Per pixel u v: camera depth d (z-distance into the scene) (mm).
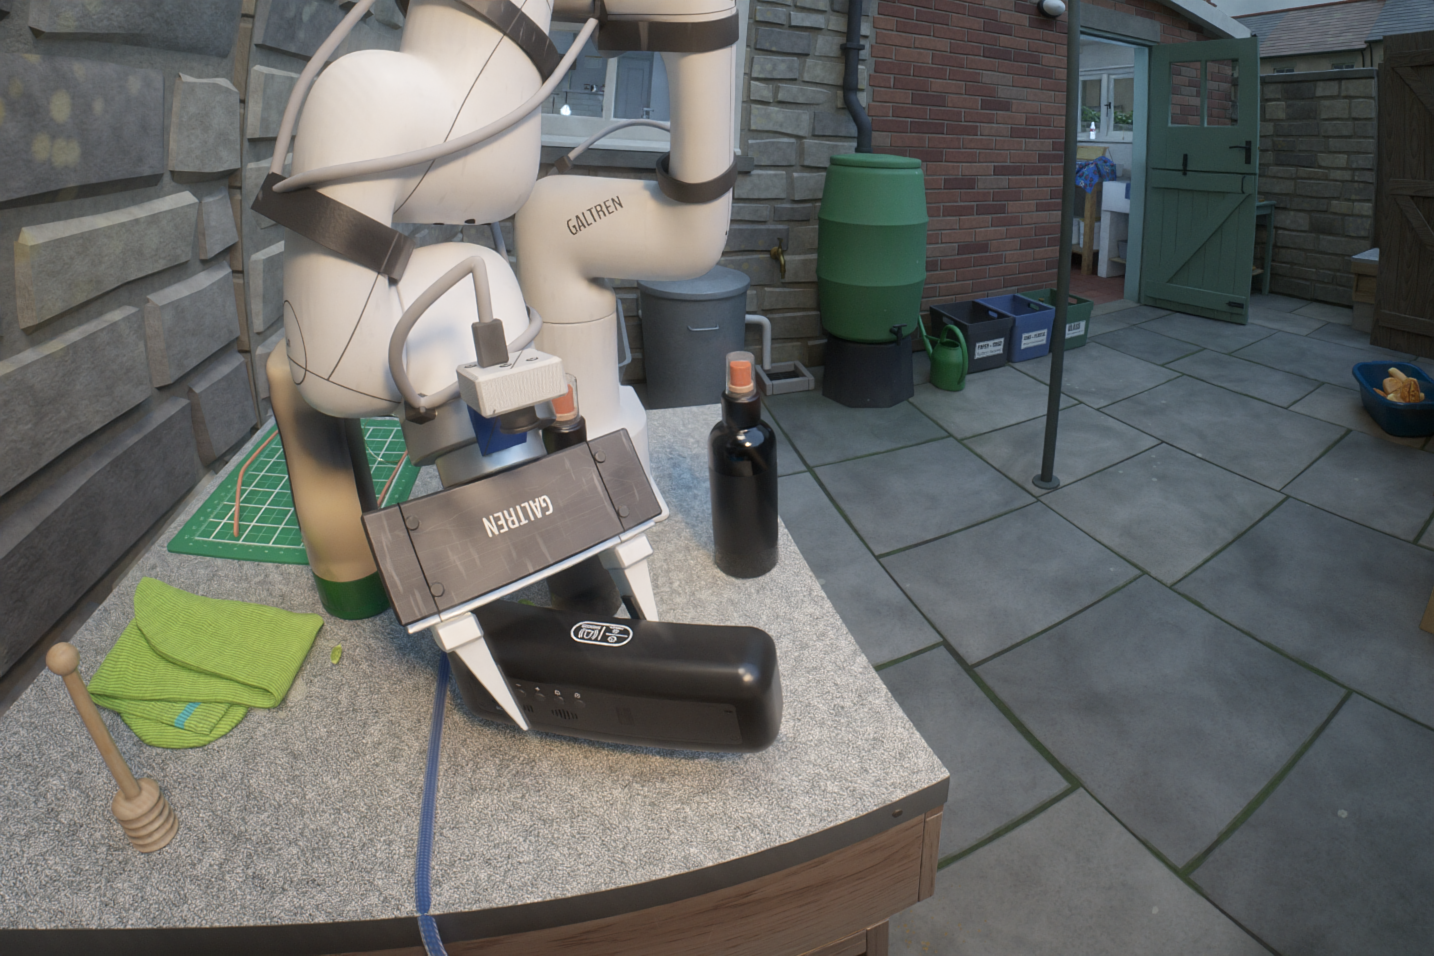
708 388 2038
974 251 3290
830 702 241
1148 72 4240
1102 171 5121
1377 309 2859
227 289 509
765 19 2699
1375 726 655
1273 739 697
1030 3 3581
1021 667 983
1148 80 4236
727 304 2110
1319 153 4059
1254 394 2419
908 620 1133
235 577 175
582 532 217
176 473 326
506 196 257
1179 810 584
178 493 319
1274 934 319
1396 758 565
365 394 174
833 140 2880
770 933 135
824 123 2852
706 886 127
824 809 170
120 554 203
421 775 126
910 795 184
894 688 918
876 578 1283
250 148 584
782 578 347
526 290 378
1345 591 1080
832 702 241
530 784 146
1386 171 2923
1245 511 1524
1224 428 2113
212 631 127
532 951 81
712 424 571
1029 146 3526
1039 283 3543
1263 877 419
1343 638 922
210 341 451
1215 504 1585
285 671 134
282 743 102
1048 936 383
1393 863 367
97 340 253
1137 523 1525
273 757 93
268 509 243
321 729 121
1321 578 1151
